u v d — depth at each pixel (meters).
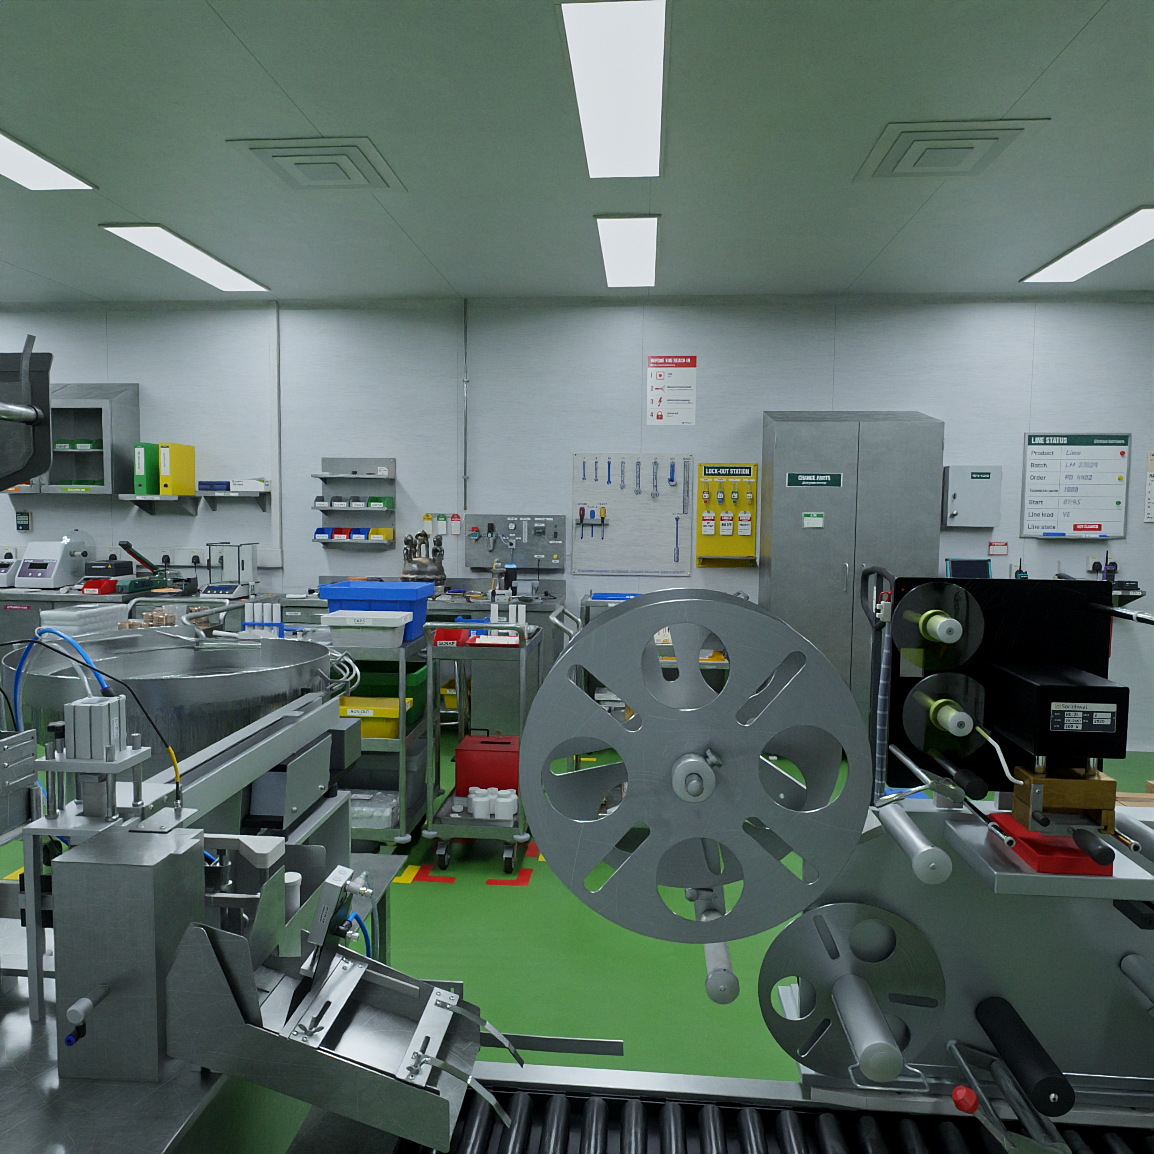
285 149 3.158
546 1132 0.971
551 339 5.393
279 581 5.653
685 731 0.855
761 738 0.849
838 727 0.842
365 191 3.581
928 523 4.735
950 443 5.233
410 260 4.586
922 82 2.641
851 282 4.928
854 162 3.247
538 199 3.668
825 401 5.278
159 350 5.613
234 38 2.435
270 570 5.653
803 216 3.843
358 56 2.525
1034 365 5.161
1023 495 5.200
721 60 2.525
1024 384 5.173
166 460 5.352
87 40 2.454
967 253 4.359
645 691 0.856
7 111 2.902
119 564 5.416
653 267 4.625
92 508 5.728
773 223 3.940
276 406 5.532
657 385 5.355
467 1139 0.957
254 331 5.550
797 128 2.966
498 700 4.908
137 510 5.702
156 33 2.414
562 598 5.200
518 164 3.300
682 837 0.863
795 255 4.424
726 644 0.846
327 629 3.857
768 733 0.848
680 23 2.336
